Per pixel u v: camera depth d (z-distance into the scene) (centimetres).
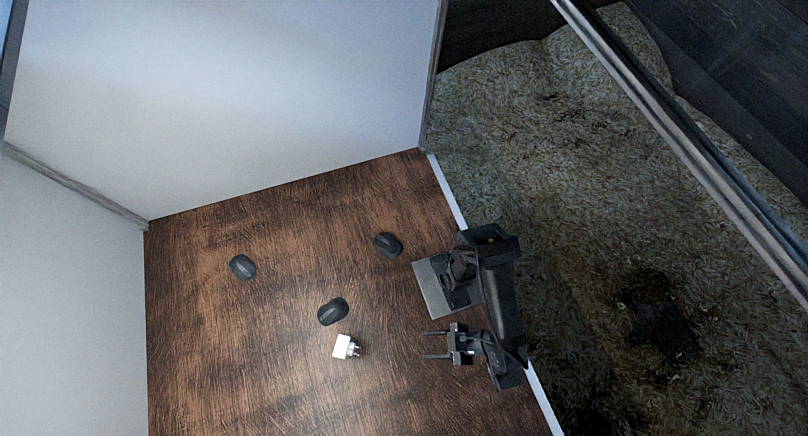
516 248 60.0
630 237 187.2
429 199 116.1
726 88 194.3
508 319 62.2
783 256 27.2
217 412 89.9
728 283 176.4
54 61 60.4
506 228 190.0
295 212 114.4
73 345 74.4
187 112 79.2
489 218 192.6
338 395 91.4
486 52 229.6
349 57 79.8
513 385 69.7
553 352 163.1
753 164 190.7
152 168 92.0
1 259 64.9
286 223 112.7
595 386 156.9
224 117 84.0
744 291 174.6
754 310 170.5
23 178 74.6
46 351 68.1
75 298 78.5
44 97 65.5
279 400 91.0
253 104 83.3
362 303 101.6
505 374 68.6
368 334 97.9
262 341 97.3
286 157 106.3
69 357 72.6
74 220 85.0
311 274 105.4
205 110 80.3
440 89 230.2
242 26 65.4
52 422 65.1
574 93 229.4
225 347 96.7
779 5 163.1
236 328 98.8
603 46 37.4
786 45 165.4
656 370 159.6
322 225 112.3
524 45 232.0
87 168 84.8
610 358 161.7
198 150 91.4
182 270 106.2
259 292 103.2
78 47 59.6
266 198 116.7
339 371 93.9
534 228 189.9
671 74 220.0
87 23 56.7
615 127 219.0
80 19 55.9
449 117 223.3
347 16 70.4
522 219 192.3
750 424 150.1
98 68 63.9
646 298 171.1
